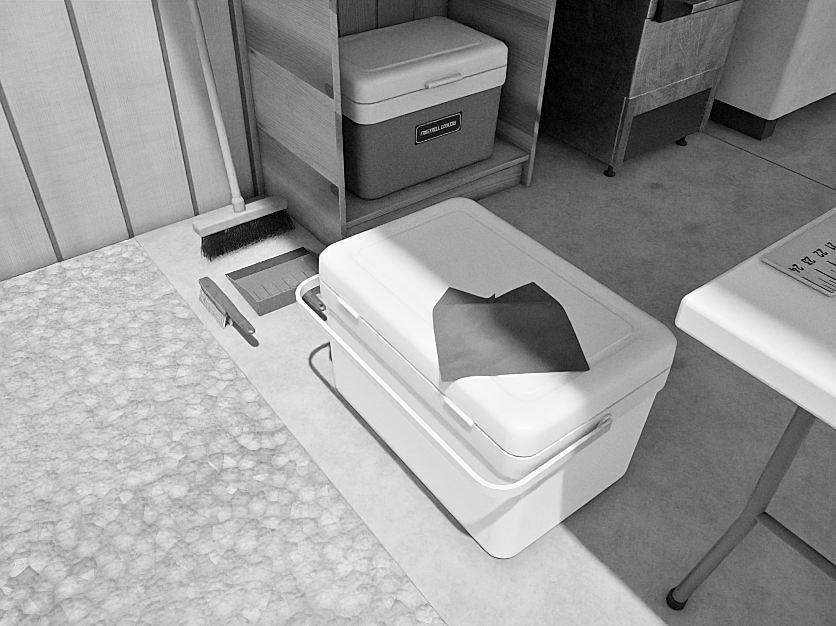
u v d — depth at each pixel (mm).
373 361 1400
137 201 2059
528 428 1082
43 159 1839
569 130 2470
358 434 1550
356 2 2141
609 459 1355
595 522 1393
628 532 1377
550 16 2033
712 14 2257
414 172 2098
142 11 1799
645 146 2435
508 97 2289
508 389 1140
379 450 1517
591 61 2284
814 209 2316
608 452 1329
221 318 1834
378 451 1515
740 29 2549
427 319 1268
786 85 2514
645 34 2100
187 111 2010
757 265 790
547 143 2632
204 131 2073
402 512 1401
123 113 1903
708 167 2519
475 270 1378
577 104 2398
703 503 1433
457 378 1158
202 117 2047
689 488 1460
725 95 2688
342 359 1531
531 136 2272
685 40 2241
